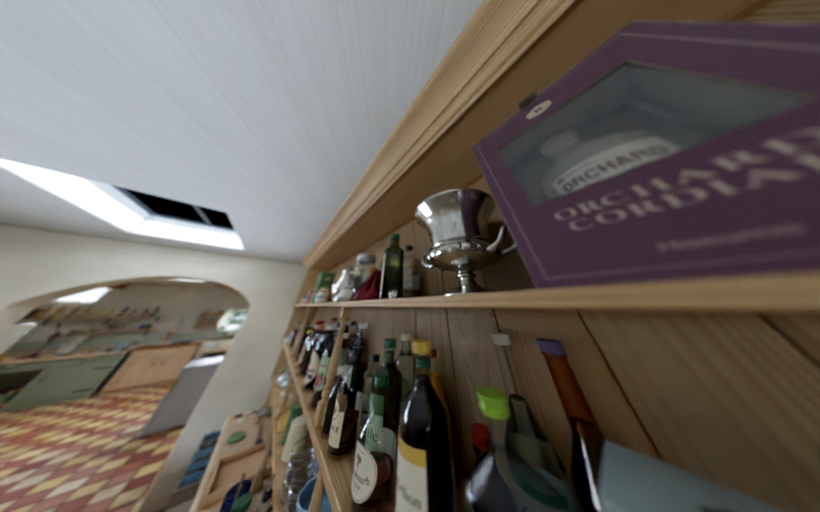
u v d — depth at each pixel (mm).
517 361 287
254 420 1103
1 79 473
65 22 377
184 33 392
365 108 539
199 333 3946
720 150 98
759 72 97
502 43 277
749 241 82
